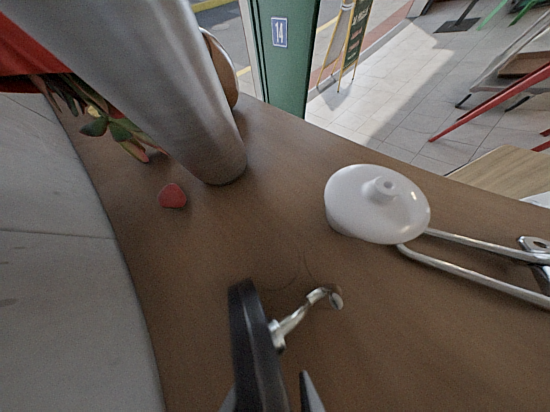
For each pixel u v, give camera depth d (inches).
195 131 3.37
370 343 3.21
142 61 2.31
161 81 2.53
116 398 2.86
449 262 3.88
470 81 61.53
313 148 6.58
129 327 3.61
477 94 57.05
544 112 48.76
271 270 4.08
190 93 2.86
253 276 4.04
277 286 3.87
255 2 32.80
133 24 2.10
